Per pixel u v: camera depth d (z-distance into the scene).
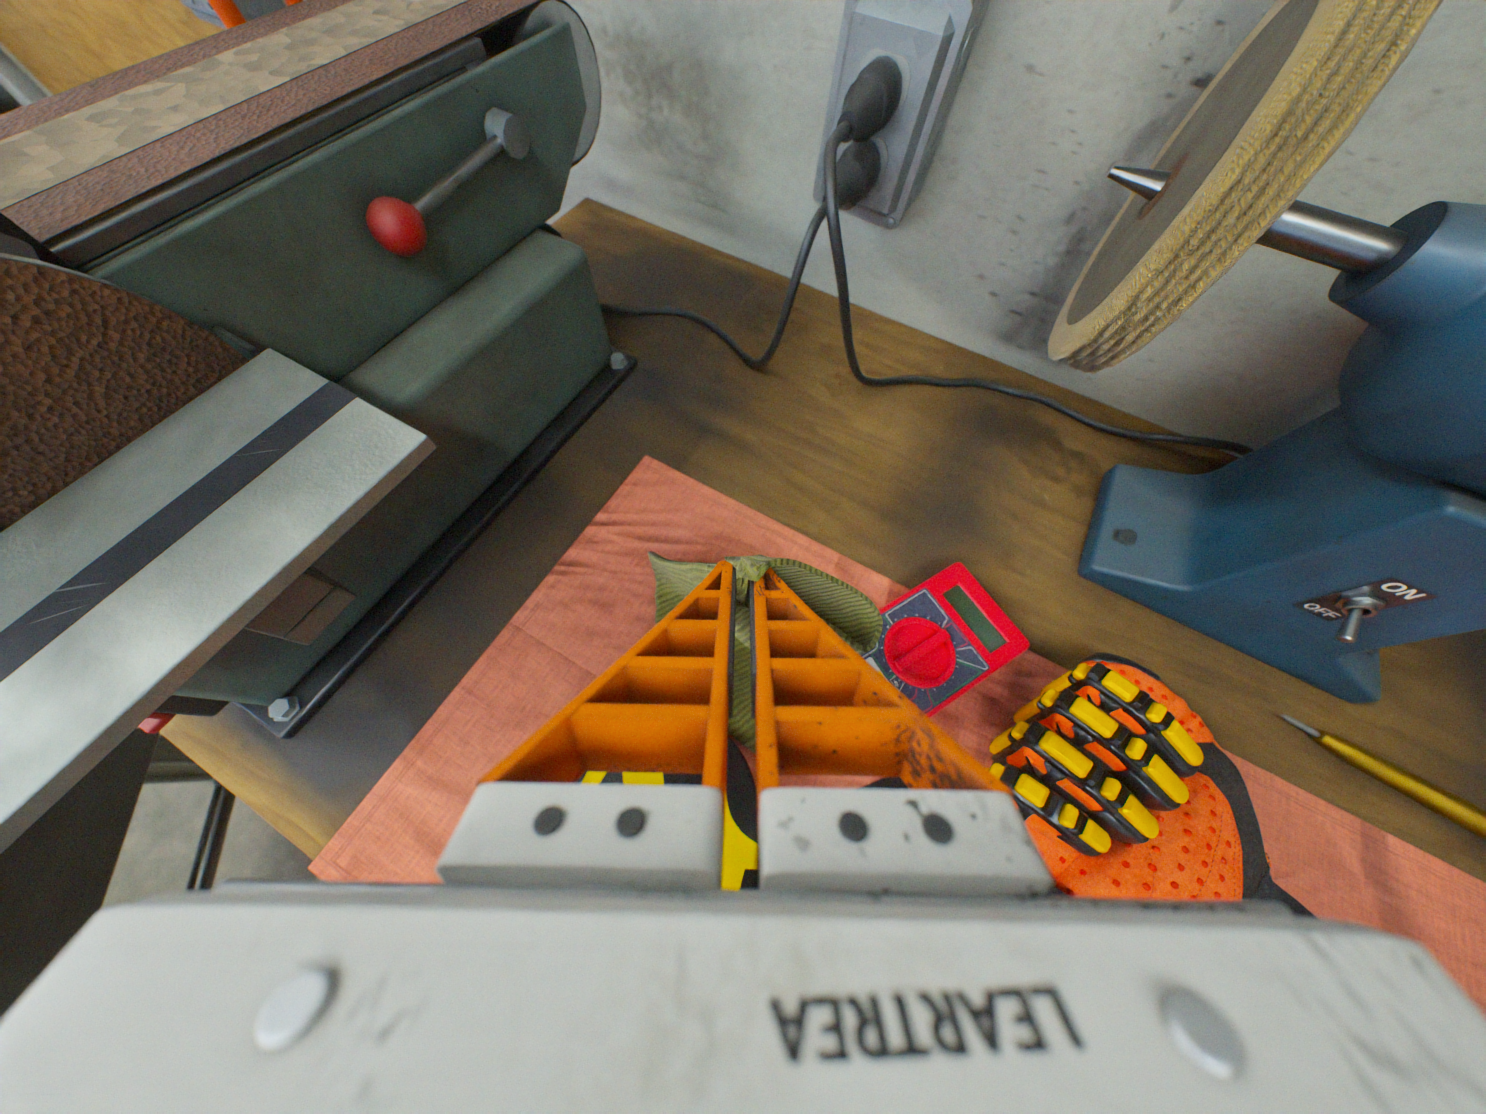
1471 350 0.168
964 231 0.365
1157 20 0.246
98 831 0.568
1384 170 0.247
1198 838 0.215
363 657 0.293
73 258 0.165
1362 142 0.244
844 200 0.294
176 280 0.185
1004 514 0.360
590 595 0.319
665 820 0.068
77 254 0.166
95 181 0.176
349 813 0.261
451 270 0.280
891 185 0.313
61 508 0.161
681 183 0.452
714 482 0.363
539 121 0.284
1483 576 0.208
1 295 0.137
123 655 0.141
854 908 0.052
